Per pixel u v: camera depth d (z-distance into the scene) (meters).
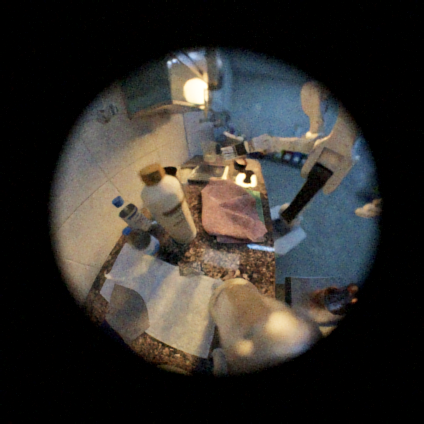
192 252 0.288
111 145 0.211
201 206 0.413
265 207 0.406
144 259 0.263
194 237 0.322
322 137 0.306
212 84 0.475
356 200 1.801
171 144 0.521
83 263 0.165
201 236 0.324
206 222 0.326
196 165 0.645
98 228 0.225
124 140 0.249
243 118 2.451
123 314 0.141
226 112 1.367
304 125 1.966
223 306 0.122
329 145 0.260
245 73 1.359
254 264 0.260
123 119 0.209
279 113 2.001
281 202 1.671
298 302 0.172
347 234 1.104
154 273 0.238
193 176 0.570
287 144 0.414
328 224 1.295
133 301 0.176
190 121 0.624
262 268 0.250
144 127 0.306
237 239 0.311
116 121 0.190
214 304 0.177
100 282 0.188
